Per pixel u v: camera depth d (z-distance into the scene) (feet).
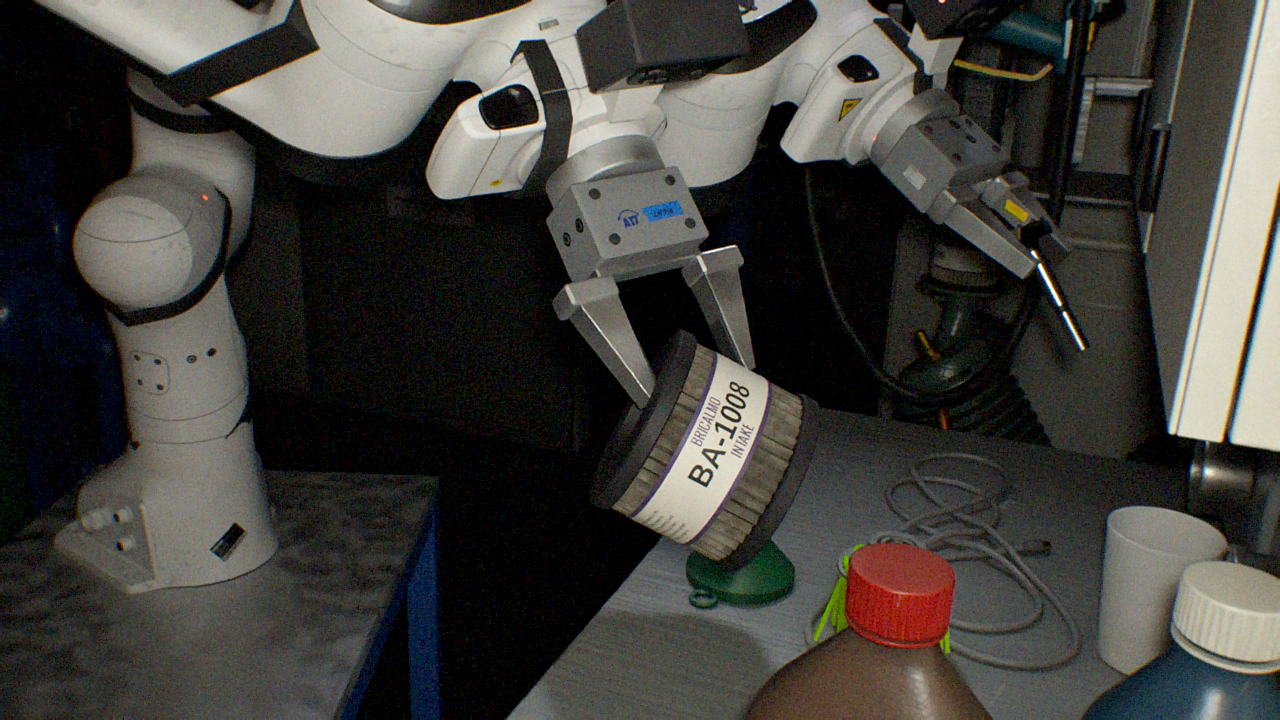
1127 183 3.988
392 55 1.731
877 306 13.940
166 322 3.070
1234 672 1.320
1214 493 2.513
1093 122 5.380
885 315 13.794
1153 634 2.372
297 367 11.967
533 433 10.855
